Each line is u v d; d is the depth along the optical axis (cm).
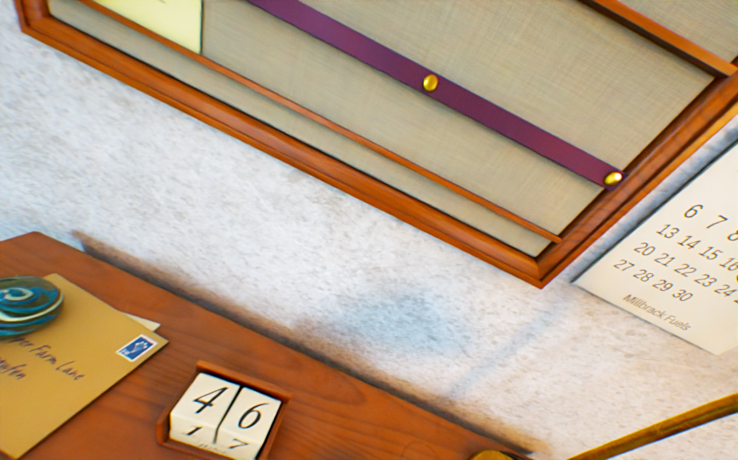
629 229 21.2
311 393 30.1
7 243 29.5
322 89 19.4
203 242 31.4
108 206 31.6
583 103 16.8
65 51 21.1
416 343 32.8
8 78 25.7
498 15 15.5
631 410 31.1
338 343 35.8
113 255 36.1
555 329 27.5
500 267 22.9
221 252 31.7
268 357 31.4
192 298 37.3
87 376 22.9
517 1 15.1
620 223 21.1
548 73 16.4
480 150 19.3
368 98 19.1
